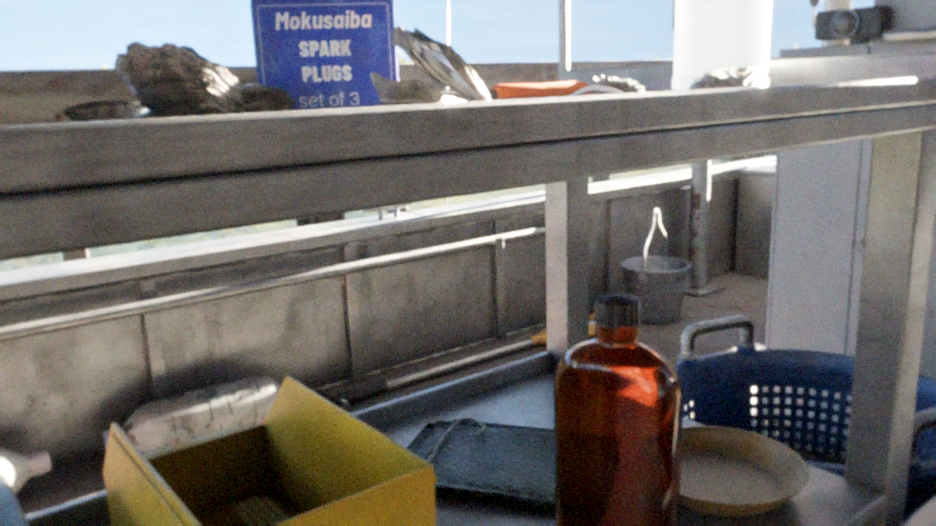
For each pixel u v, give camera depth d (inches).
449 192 13.10
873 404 26.88
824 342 70.55
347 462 22.98
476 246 95.29
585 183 37.64
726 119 17.53
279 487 27.81
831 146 67.05
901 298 25.54
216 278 78.42
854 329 68.13
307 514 17.30
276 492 28.14
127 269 72.25
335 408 23.02
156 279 74.79
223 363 80.30
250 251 79.35
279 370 84.36
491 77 175.58
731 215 131.75
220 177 10.69
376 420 33.62
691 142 16.88
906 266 25.25
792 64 29.11
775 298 73.72
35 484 68.47
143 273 73.19
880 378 26.53
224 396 74.67
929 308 62.91
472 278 98.98
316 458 24.75
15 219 9.23
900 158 24.84
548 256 38.73
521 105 13.77
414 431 33.07
